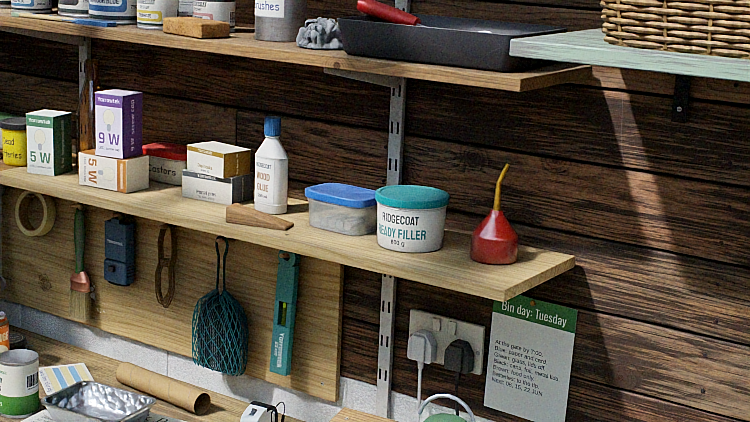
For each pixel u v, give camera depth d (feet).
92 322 8.417
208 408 7.483
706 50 4.744
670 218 5.951
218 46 6.326
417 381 6.996
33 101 8.451
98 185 7.239
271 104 7.247
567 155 6.206
